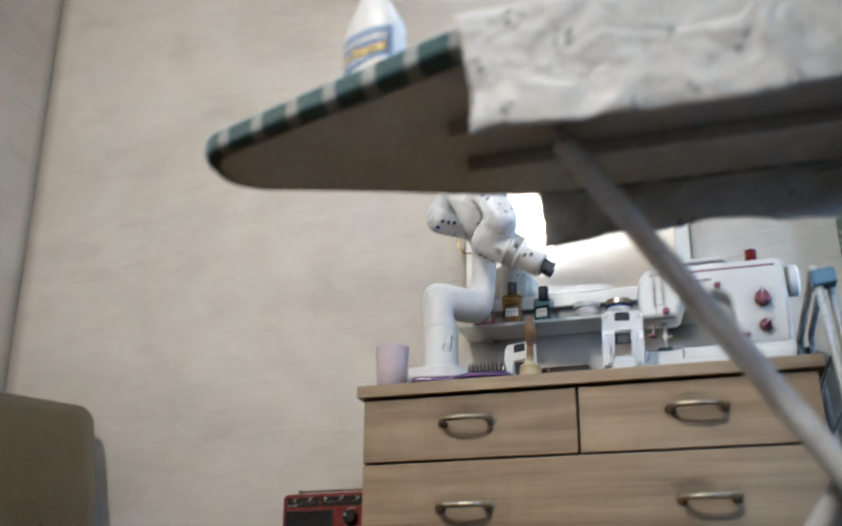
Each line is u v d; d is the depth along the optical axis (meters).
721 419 1.808
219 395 2.667
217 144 1.109
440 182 1.172
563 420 1.896
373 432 2.006
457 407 1.969
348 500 2.268
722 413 1.811
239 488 2.558
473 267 2.360
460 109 1.011
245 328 2.711
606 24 0.854
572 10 0.871
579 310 2.343
